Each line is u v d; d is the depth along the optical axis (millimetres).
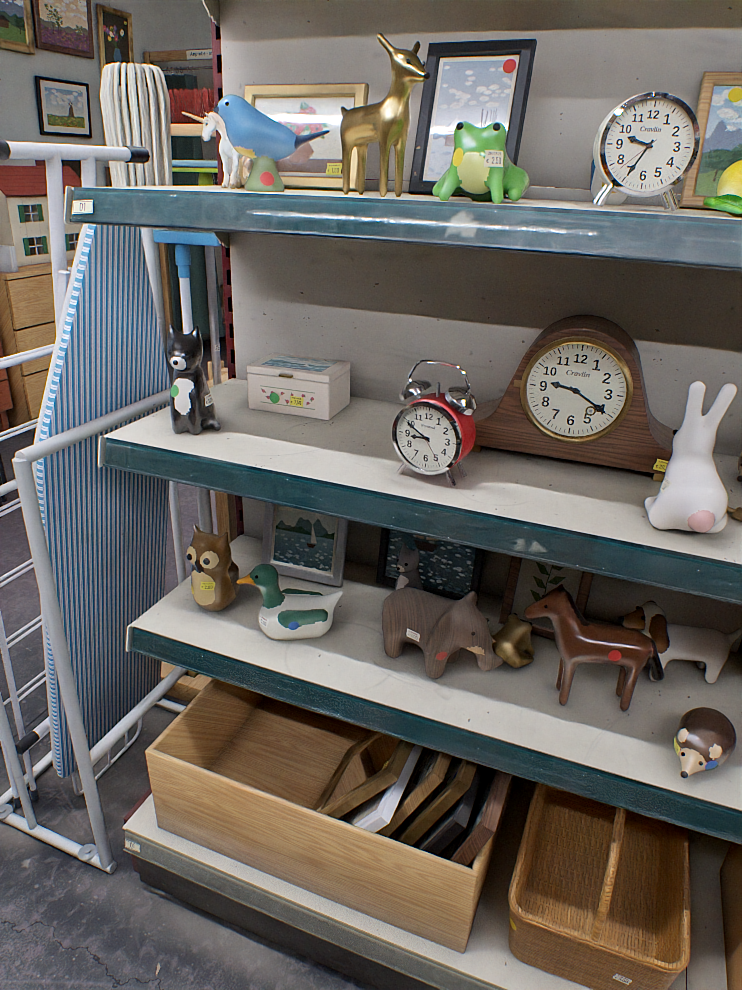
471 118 917
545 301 1062
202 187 1014
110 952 1229
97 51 4053
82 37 3908
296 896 1154
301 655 1120
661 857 1223
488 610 1254
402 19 982
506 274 1069
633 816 1277
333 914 1128
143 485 1334
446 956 1069
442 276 1108
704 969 1055
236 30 1077
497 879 1195
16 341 3440
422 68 737
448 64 919
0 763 1618
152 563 1465
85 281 1008
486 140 715
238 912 1261
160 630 1167
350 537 1380
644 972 953
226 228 800
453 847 1130
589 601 1233
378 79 1027
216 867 1198
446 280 1108
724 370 1003
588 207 750
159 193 831
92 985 1174
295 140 854
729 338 983
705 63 868
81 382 1074
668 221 639
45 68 3742
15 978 1177
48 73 3768
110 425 1140
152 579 1487
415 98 1018
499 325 1104
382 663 1108
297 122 1016
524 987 1028
